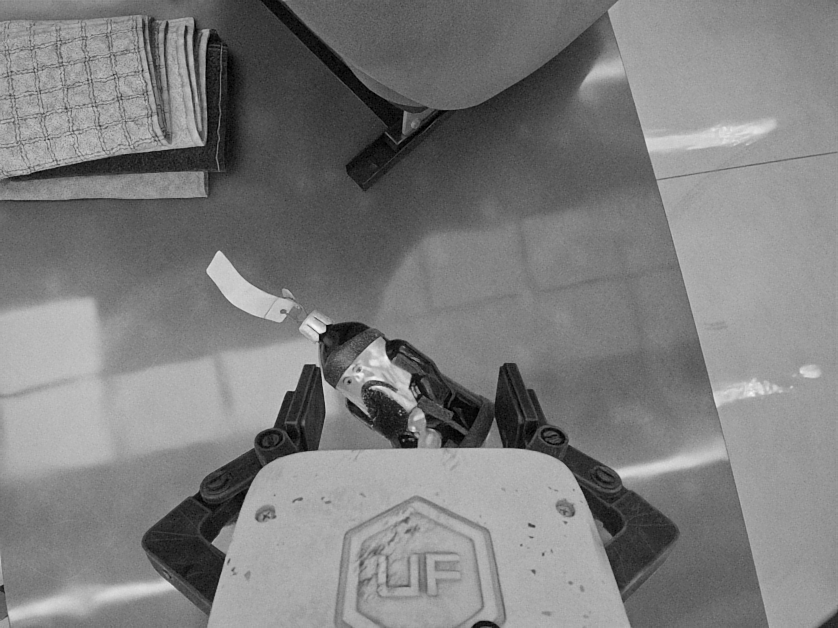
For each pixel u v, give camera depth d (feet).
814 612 4.177
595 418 1.669
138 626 1.451
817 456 4.378
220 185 1.661
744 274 4.557
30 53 1.455
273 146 1.696
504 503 0.378
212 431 1.550
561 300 1.716
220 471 0.480
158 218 1.626
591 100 1.836
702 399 1.714
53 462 1.492
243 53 1.734
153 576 1.475
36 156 1.425
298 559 0.332
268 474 0.405
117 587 1.461
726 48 4.891
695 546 1.640
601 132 1.821
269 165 1.686
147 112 1.461
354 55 0.816
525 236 1.736
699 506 1.660
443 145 1.755
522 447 0.541
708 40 4.883
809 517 4.292
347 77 1.741
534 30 1.171
